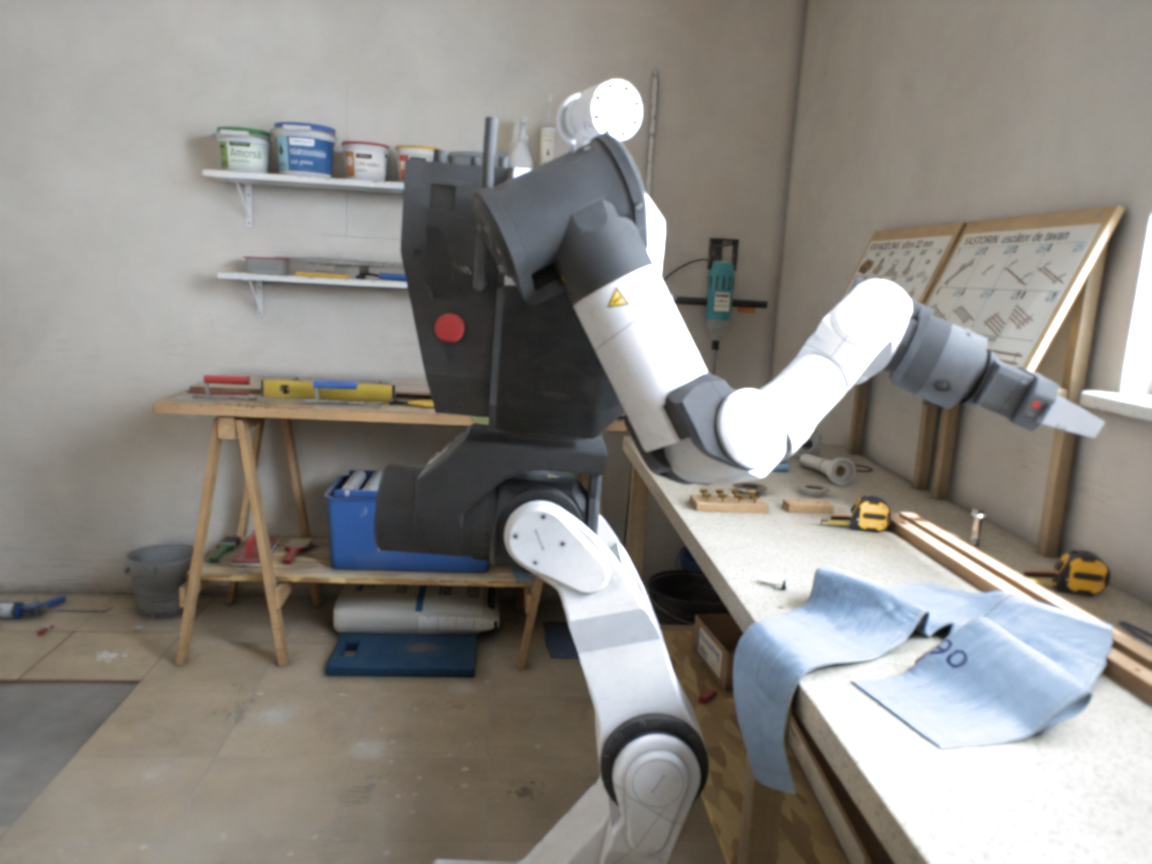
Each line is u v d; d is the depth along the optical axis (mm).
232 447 3118
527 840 1928
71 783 2058
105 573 3167
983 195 1832
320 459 3148
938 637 1148
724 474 875
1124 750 891
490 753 2260
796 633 1123
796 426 902
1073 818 770
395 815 1991
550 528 1069
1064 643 1093
